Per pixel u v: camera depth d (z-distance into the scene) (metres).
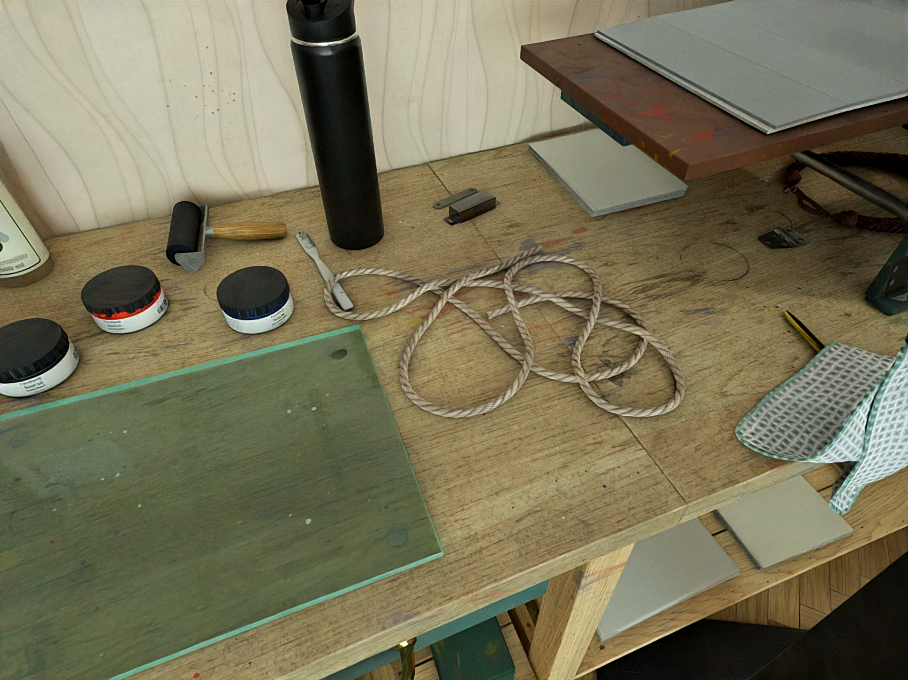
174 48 0.690
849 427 0.487
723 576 1.064
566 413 0.556
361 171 0.674
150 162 0.762
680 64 0.584
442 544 0.465
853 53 0.582
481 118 0.899
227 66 0.722
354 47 0.589
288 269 0.722
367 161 0.673
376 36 0.763
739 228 0.767
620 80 0.580
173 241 0.697
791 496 1.181
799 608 1.256
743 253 0.729
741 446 0.527
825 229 0.761
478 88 0.864
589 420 0.550
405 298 0.664
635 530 0.479
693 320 0.645
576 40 0.662
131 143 0.740
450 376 0.592
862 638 0.656
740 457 0.519
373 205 0.715
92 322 0.658
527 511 0.484
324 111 0.616
